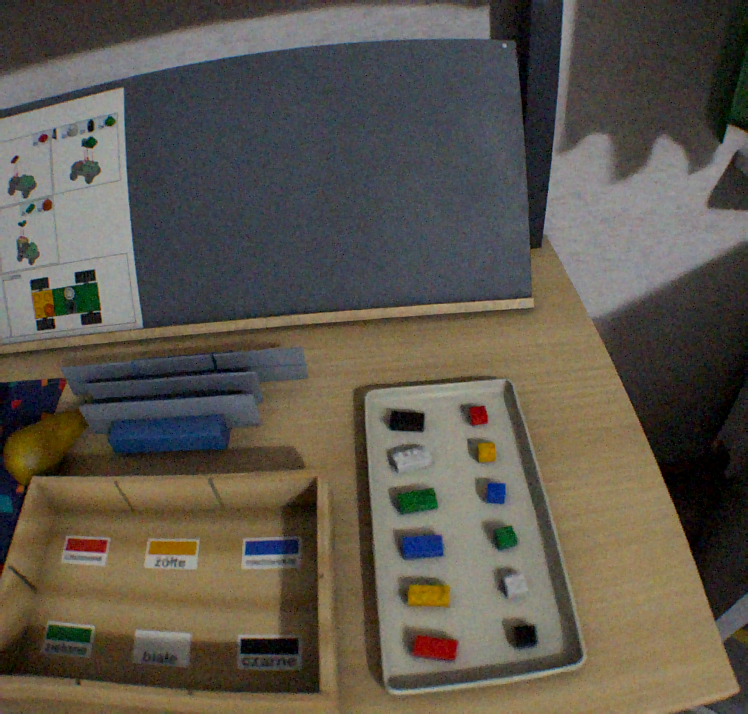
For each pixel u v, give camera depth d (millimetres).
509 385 576
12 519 473
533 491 492
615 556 441
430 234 651
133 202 621
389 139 620
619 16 611
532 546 452
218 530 470
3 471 517
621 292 936
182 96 591
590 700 351
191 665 378
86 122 589
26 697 339
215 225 635
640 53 647
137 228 629
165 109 594
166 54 612
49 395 600
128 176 612
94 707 348
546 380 594
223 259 646
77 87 619
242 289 656
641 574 425
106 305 650
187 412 533
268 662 383
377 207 640
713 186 794
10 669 356
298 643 395
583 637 391
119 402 550
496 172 635
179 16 580
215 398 522
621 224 842
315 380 607
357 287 663
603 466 510
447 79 604
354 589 435
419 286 666
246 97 598
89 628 393
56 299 644
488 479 504
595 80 678
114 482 454
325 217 640
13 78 593
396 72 599
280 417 571
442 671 378
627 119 718
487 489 484
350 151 621
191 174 617
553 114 640
